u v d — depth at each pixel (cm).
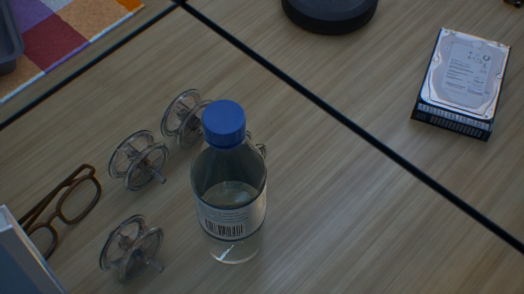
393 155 70.8
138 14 81.7
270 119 72.6
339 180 68.2
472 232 65.0
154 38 79.4
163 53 78.0
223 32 80.7
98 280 61.6
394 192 67.5
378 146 71.8
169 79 75.8
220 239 57.0
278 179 68.2
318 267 62.6
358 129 72.5
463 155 70.2
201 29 80.4
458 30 80.9
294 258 63.1
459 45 76.4
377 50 78.8
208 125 45.7
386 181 68.2
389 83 75.9
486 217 66.0
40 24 80.0
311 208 66.3
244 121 46.0
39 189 67.1
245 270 62.3
